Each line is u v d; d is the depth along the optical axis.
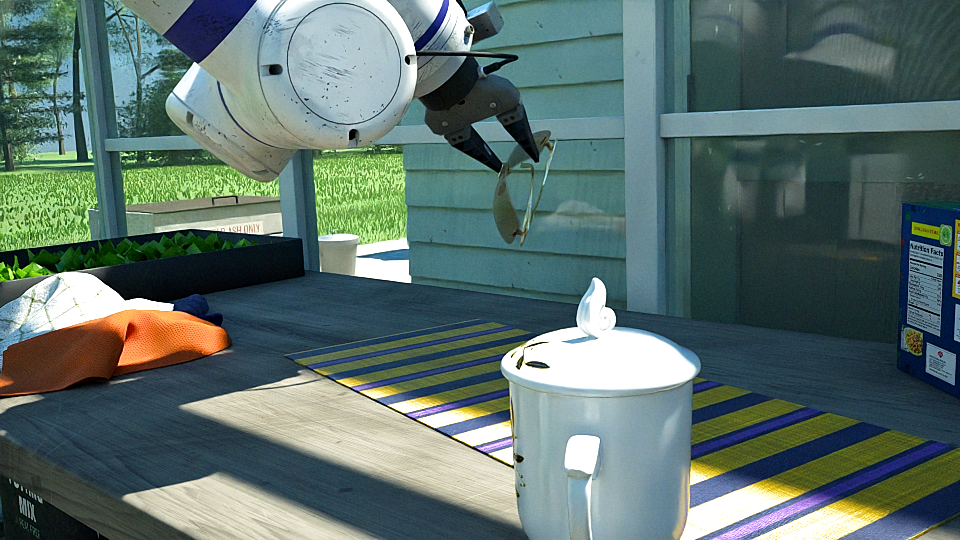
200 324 0.832
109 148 1.756
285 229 1.384
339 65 0.523
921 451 0.520
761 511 0.450
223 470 0.538
